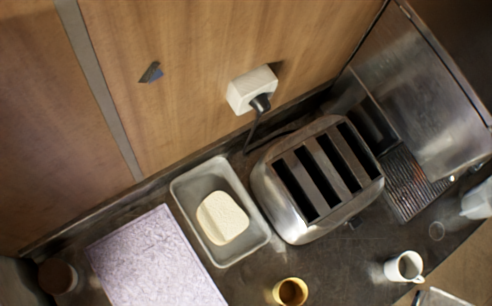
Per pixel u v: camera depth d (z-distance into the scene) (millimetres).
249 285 1020
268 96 799
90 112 550
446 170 810
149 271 997
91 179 773
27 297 848
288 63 820
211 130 931
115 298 966
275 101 1007
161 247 1019
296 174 919
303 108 1159
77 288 964
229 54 640
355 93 989
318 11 670
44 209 760
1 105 409
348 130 987
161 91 623
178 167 989
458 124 715
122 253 1003
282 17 621
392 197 1102
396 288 1056
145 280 989
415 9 678
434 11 684
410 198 1135
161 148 850
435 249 1102
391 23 746
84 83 479
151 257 1008
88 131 596
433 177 863
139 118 662
